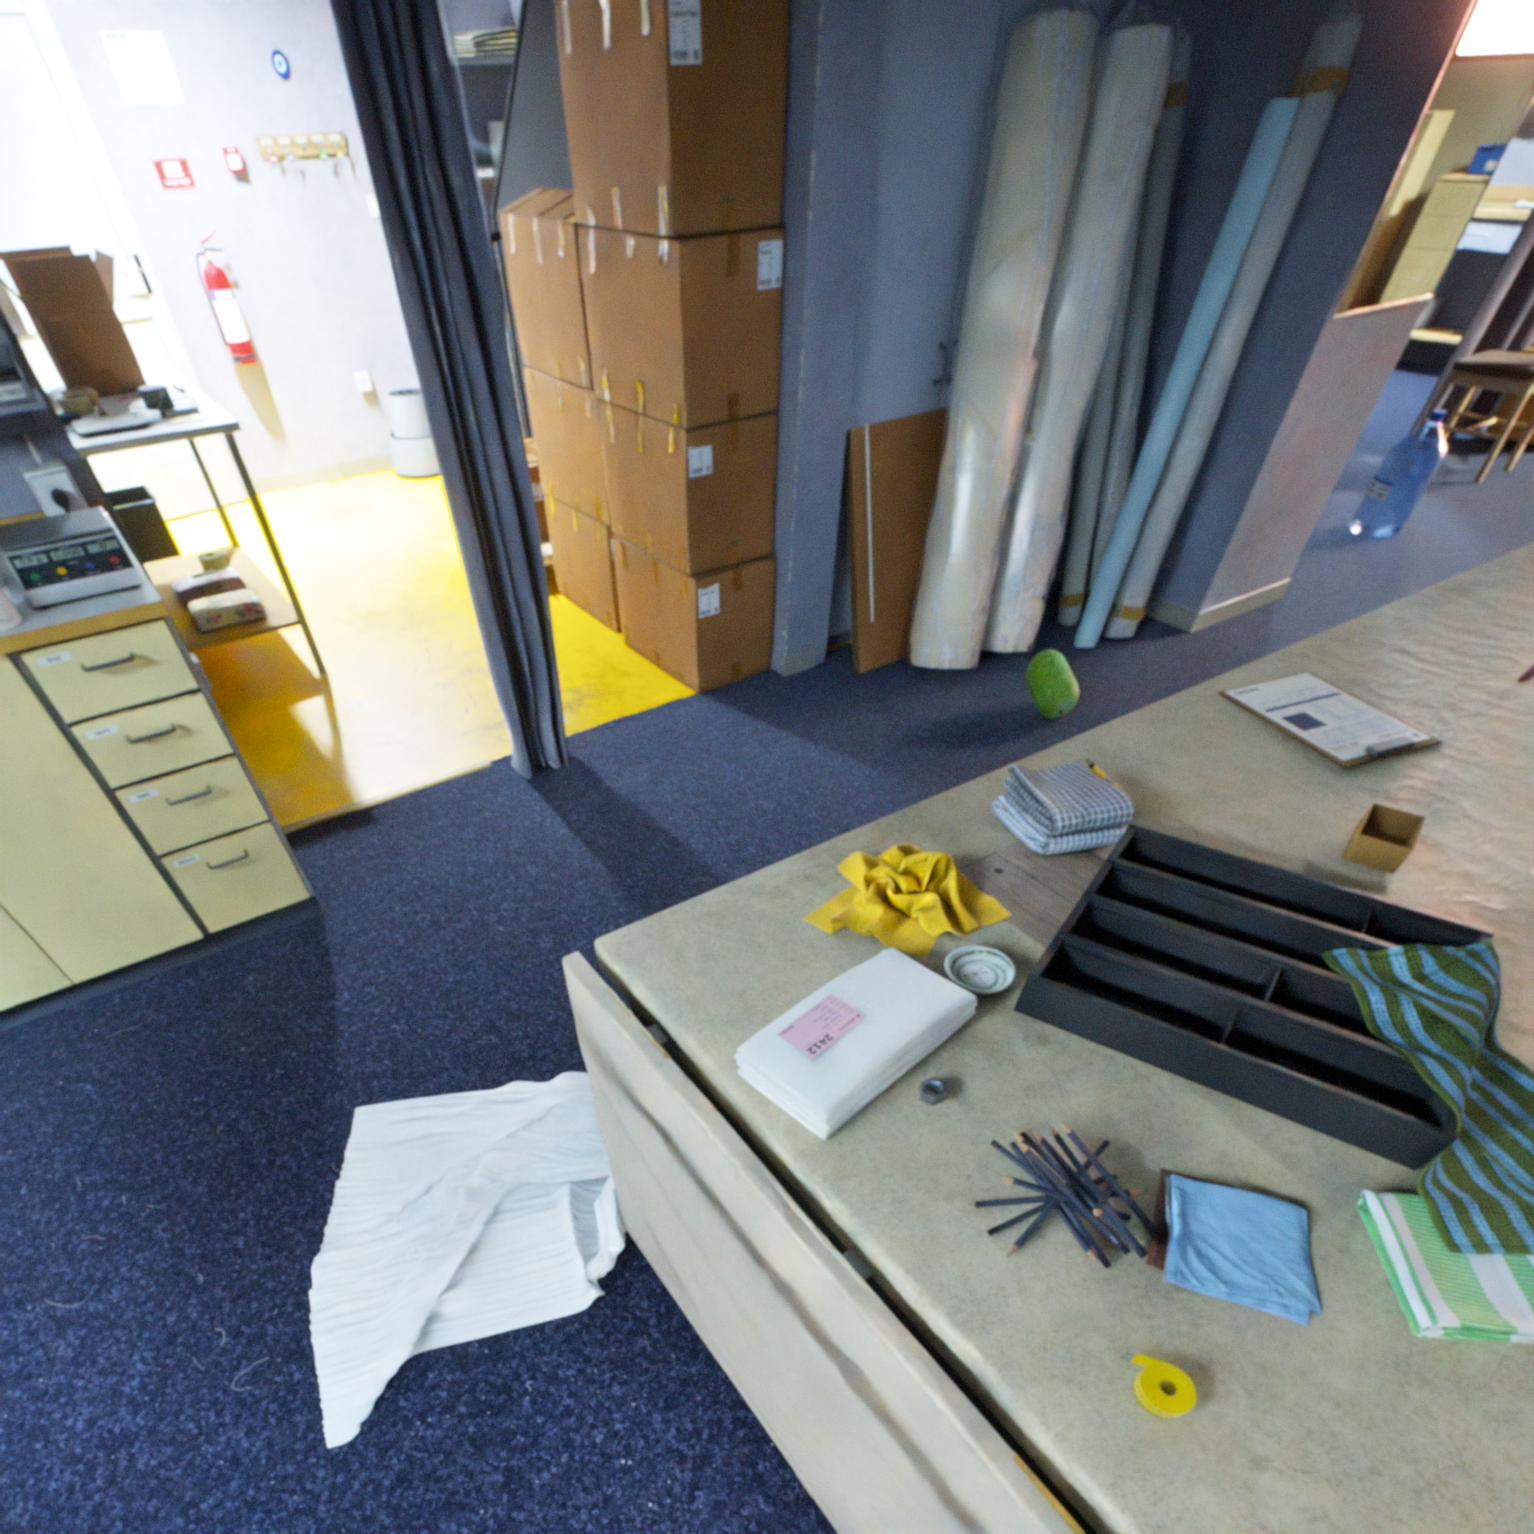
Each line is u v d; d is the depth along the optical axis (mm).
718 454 2776
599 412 3031
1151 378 3286
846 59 2174
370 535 4698
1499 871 1160
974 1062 966
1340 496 4651
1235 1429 698
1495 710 1441
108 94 3943
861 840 1250
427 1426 1549
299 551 4565
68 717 1814
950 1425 725
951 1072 957
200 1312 1708
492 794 2933
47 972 2157
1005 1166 873
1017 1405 720
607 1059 1159
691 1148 1012
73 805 1933
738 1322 1257
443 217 1912
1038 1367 736
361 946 2429
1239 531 3309
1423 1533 645
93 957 2195
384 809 2892
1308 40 2528
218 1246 1806
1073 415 2956
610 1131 1384
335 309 4868
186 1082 2111
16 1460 1531
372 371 5146
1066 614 3655
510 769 3038
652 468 2908
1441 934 1018
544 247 2886
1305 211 2705
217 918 2308
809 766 2992
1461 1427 694
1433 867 1170
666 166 2226
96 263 3141
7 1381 1627
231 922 2338
